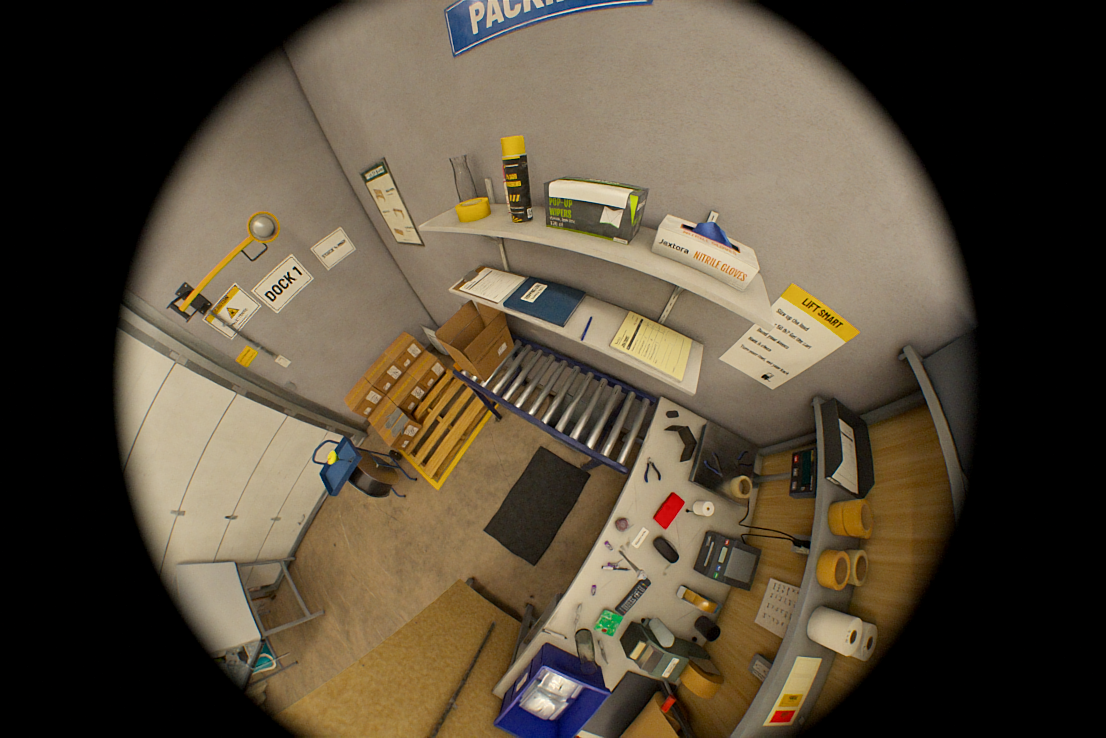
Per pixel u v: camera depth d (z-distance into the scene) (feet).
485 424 6.503
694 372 2.048
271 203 1.622
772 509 2.069
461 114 1.240
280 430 3.410
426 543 4.710
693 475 2.666
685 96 0.597
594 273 2.416
